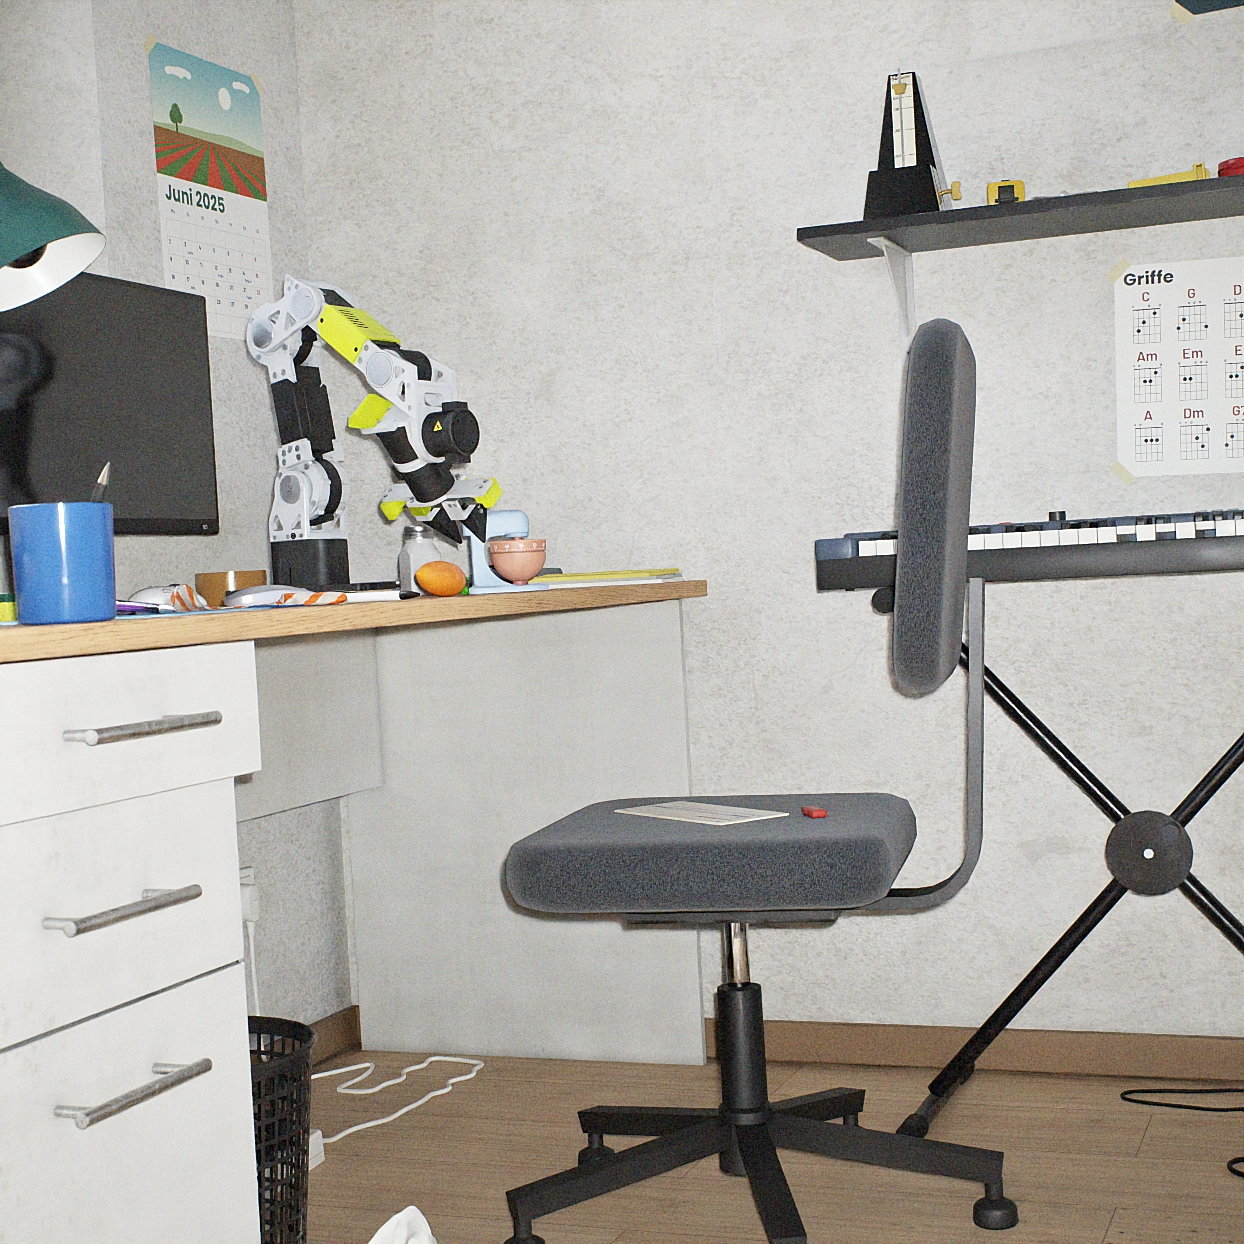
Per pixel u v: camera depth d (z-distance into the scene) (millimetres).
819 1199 2295
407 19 3112
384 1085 2915
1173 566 2369
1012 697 2578
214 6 2966
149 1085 1540
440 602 2097
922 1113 2530
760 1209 2042
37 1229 1469
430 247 3116
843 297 2872
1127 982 2766
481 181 3078
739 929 2223
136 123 2765
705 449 2961
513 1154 2541
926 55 2811
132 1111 1585
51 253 1972
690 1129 2225
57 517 1530
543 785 3016
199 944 1683
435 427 2269
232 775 1688
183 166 2869
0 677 1410
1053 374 2765
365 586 2357
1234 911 2708
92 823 1551
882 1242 2139
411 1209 2137
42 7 2709
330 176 3176
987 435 2803
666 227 2968
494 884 3055
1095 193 2519
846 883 1995
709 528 2964
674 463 2980
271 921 3011
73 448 2350
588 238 3015
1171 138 2692
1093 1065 2773
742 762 2962
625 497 3012
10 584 2470
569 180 3023
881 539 2648
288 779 2848
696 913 2155
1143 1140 2456
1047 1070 2797
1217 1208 2191
